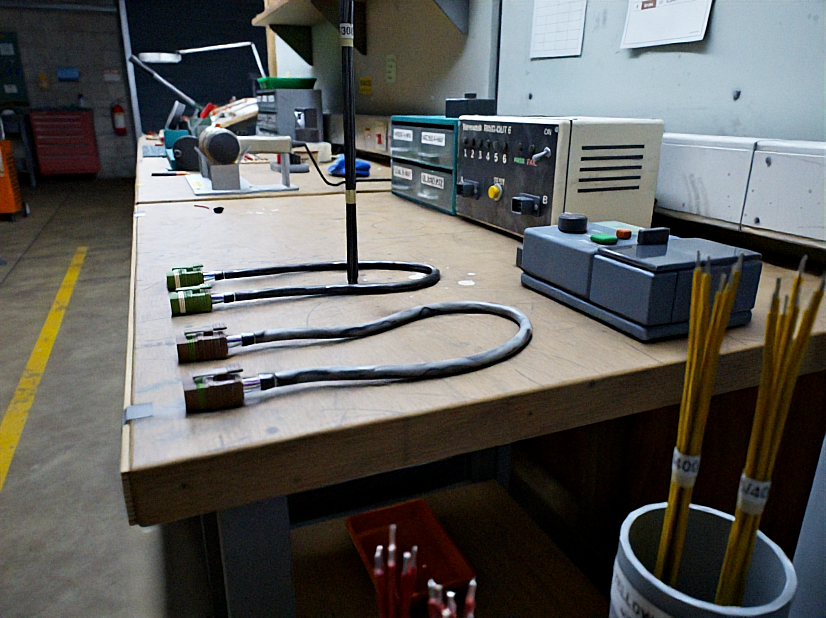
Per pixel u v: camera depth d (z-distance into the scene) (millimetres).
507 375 394
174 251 716
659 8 831
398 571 1160
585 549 1508
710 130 784
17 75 8105
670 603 261
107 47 8417
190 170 1561
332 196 1144
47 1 8010
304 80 2157
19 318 3152
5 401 2280
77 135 8166
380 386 378
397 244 758
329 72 2302
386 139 1652
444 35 1420
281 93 2073
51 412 2202
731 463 1182
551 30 1053
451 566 1172
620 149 708
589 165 698
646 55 867
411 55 1602
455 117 978
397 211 989
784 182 632
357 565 1179
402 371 382
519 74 1161
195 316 499
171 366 405
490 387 377
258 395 365
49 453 1945
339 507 1694
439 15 1431
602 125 688
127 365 411
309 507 1693
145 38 8517
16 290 3617
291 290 540
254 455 315
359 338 455
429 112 1543
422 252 718
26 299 3454
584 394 394
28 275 3930
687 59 804
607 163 707
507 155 775
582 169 695
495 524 1296
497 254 711
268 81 2127
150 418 338
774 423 253
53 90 8325
